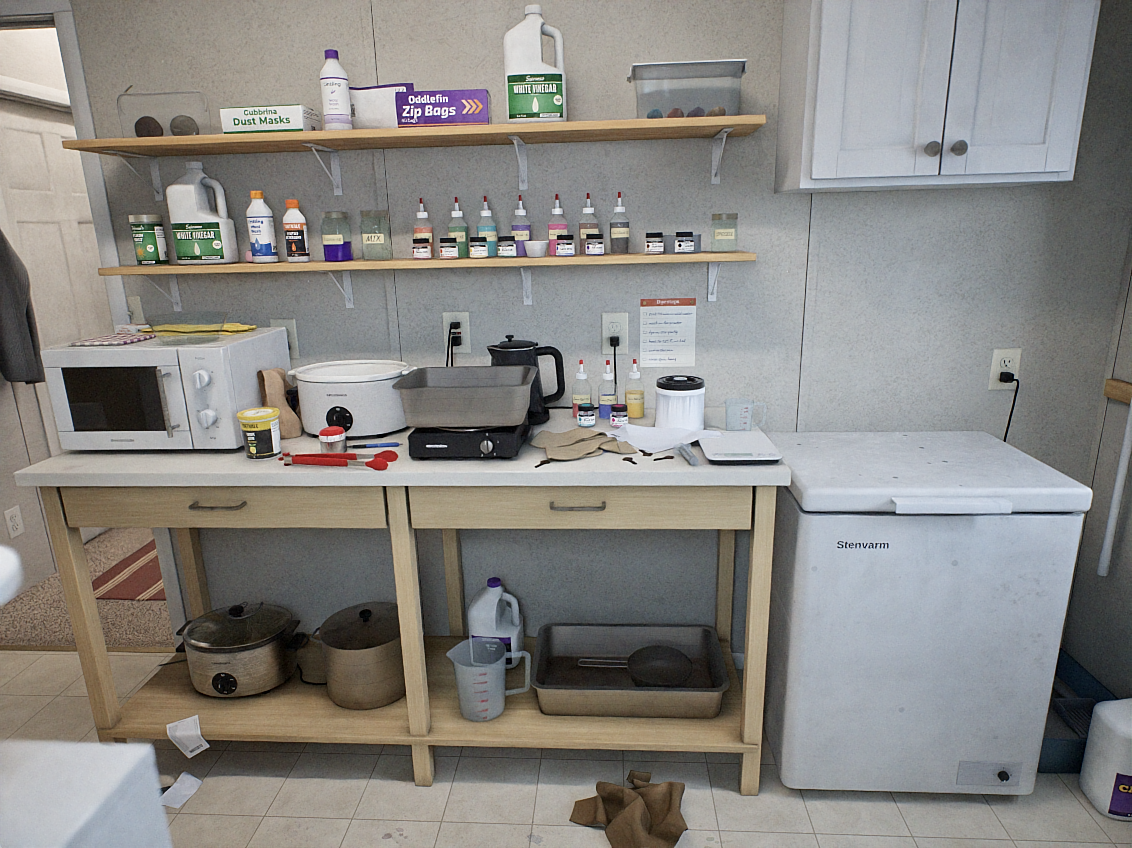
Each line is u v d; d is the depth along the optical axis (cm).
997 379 205.8
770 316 205.5
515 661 212.4
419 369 184.4
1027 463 171.3
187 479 165.4
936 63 158.9
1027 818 174.8
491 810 181.4
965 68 158.8
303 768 197.4
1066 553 158.8
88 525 174.9
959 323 202.7
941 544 160.1
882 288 201.5
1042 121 161.4
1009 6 155.2
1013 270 197.9
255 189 205.3
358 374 203.7
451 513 167.8
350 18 191.6
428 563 234.0
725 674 191.0
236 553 237.6
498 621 211.2
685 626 214.3
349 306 212.3
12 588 59.8
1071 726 198.4
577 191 199.7
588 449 171.6
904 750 175.0
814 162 166.0
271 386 186.3
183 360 171.7
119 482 166.7
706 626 214.0
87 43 197.6
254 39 194.5
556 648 217.9
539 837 173.0
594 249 186.6
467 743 183.8
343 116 177.9
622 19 187.4
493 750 202.3
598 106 193.5
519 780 191.0
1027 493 155.4
